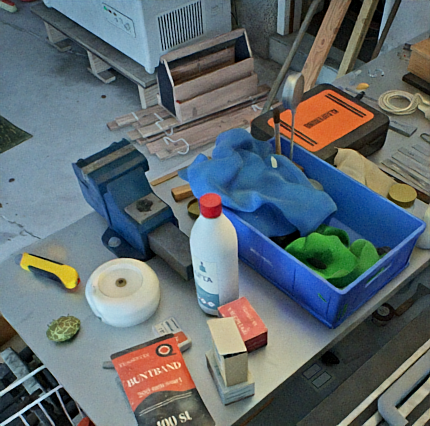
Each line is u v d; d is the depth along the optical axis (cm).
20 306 104.4
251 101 298.8
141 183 106.7
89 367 96.5
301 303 104.1
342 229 117.6
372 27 328.7
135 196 106.7
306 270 94.5
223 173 100.5
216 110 288.3
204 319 103.2
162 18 264.1
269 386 94.7
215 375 90.0
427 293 186.3
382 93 148.4
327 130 125.7
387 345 76.8
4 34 347.0
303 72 241.7
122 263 102.7
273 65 329.0
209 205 82.6
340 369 168.1
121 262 102.9
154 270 110.4
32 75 318.7
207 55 296.5
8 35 346.3
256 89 294.7
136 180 105.8
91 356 97.9
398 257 103.1
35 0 375.9
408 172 129.4
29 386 134.5
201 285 96.6
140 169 105.8
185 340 97.8
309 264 107.3
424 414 69.9
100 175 101.8
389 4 259.6
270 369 96.8
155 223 105.6
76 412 132.4
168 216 107.0
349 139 124.1
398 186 112.3
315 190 105.6
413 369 71.4
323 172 113.7
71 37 310.1
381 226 110.4
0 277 108.7
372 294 105.6
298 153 116.0
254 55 335.6
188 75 283.9
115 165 103.6
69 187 260.1
